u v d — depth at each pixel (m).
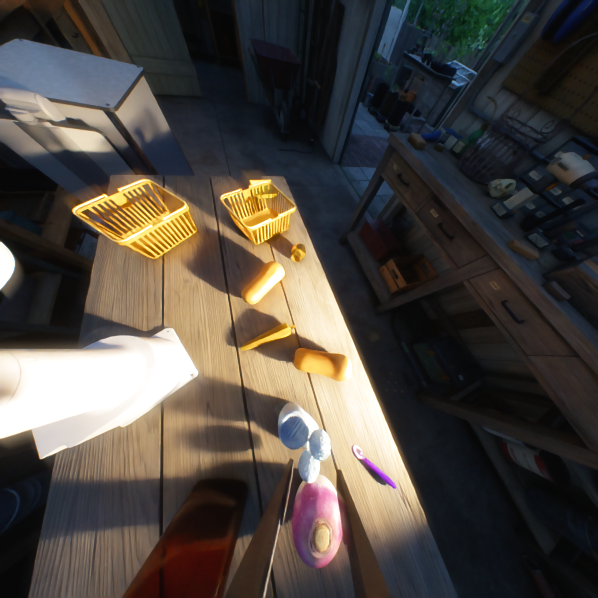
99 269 0.310
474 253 0.642
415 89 4.170
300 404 0.281
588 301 0.465
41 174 1.013
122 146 0.560
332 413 0.285
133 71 0.582
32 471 0.690
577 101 0.612
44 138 0.452
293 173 1.986
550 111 0.667
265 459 0.243
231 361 0.288
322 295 0.382
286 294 0.365
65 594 0.169
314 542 0.174
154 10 1.686
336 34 1.620
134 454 0.219
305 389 0.292
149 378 0.199
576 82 0.605
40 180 1.016
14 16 0.877
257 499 0.224
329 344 0.336
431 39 4.139
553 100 0.655
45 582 0.170
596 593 0.683
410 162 0.776
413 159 0.760
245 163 1.884
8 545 0.609
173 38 1.863
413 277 1.308
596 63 0.566
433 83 3.690
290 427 0.226
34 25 0.971
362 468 0.260
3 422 0.106
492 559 0.854
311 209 1.764
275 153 2.097
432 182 0.708
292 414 0.223
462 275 0.697
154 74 1.989
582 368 0.471
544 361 0.536
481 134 0.823
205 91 2.443
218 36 2.952
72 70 0.511
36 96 0.412
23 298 0.772
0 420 0.104
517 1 2.821
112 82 0.526
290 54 1.951
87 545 0.184
